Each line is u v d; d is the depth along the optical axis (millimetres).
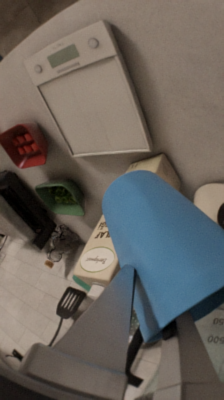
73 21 209
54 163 467
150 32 192
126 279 86
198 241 86
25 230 607
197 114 254
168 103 261
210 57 186
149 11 169
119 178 139
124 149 336
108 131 321
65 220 661
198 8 142
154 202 111
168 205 109
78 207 522
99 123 316
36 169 517
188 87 231
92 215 565
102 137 335
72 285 618
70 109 316
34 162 440
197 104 243
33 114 377
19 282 715
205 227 95
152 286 82
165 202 111
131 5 169
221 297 110
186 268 75
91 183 465
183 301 66
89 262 238
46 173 510
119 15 186
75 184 476
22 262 797
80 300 512
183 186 360
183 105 253
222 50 171
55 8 834
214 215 273
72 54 235
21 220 599
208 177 322
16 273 760
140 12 174
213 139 269
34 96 341
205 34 166
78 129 342
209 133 266
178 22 168
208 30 160
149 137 308
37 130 385
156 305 77
